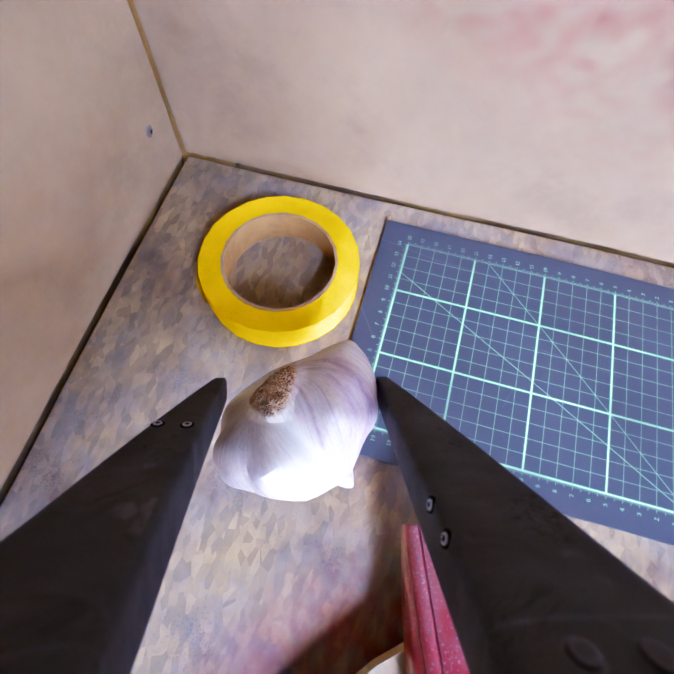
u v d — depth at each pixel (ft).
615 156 0.935
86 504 0.335
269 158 1.196
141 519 0.322
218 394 0.554
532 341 1.045
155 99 1.064
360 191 1.214
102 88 0.887
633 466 0.936
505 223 1.183
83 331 1.021
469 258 1.133
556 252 1.163
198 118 1.138
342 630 0.816
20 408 0.885
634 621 0.248
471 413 0.972
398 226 1.167
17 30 0.700
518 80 0.851
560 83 0.835
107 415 0.961
